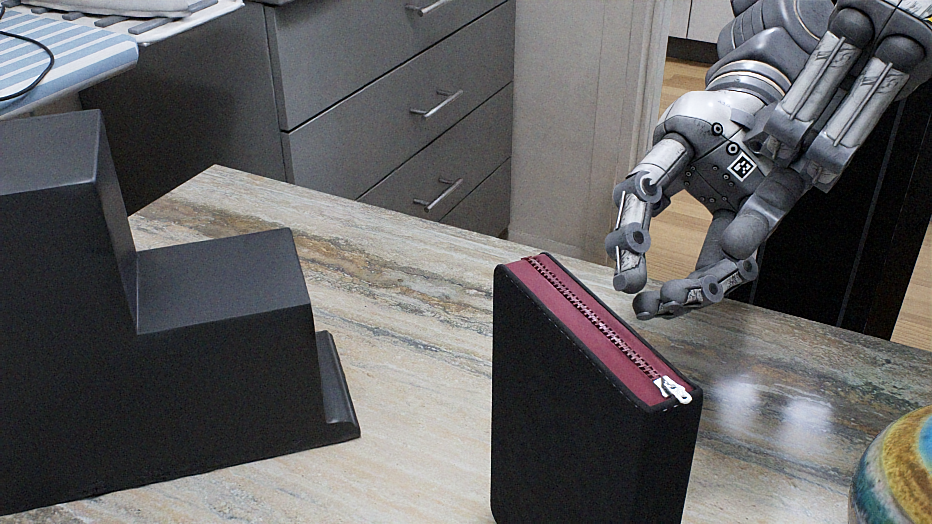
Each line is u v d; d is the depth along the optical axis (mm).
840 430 581
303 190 860
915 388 615
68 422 501
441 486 542
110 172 479
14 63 888
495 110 1903
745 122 531
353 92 1415
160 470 540
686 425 346
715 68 602
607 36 1830
